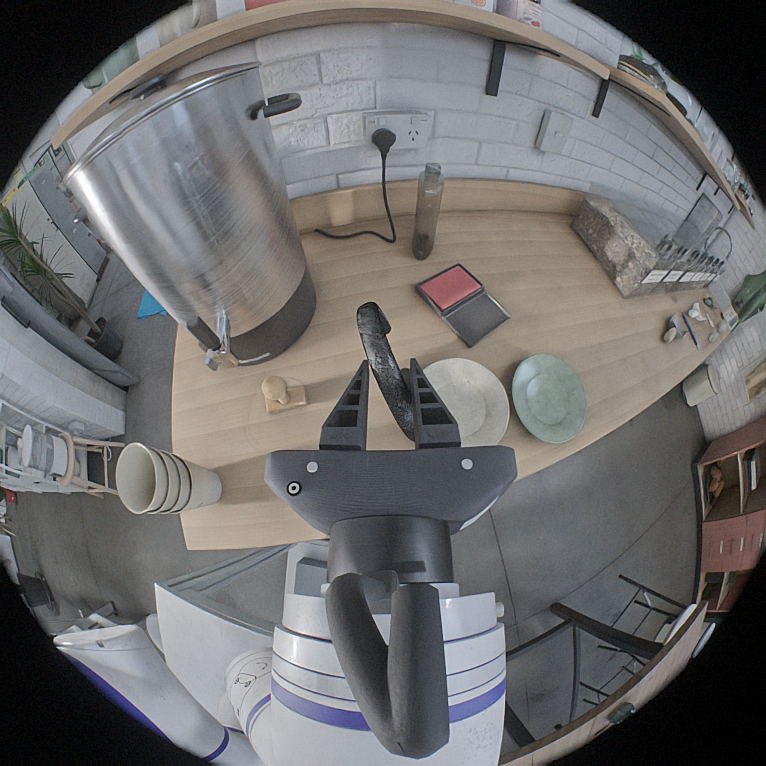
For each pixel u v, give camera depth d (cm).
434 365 40.5
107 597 75.8
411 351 43.5
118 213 12.7
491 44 18.7
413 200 53.4
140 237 16.0
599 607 83.1
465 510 11.4
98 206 11.0
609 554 96.6
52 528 84.6
